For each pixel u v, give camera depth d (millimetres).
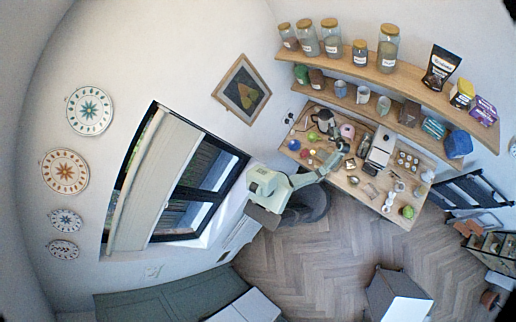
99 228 586
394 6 269
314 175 1086
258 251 2181
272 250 2083
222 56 697
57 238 375
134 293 936
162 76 556
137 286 999
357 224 1626
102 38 308
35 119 223
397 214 828
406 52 403
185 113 723
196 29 536
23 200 211
